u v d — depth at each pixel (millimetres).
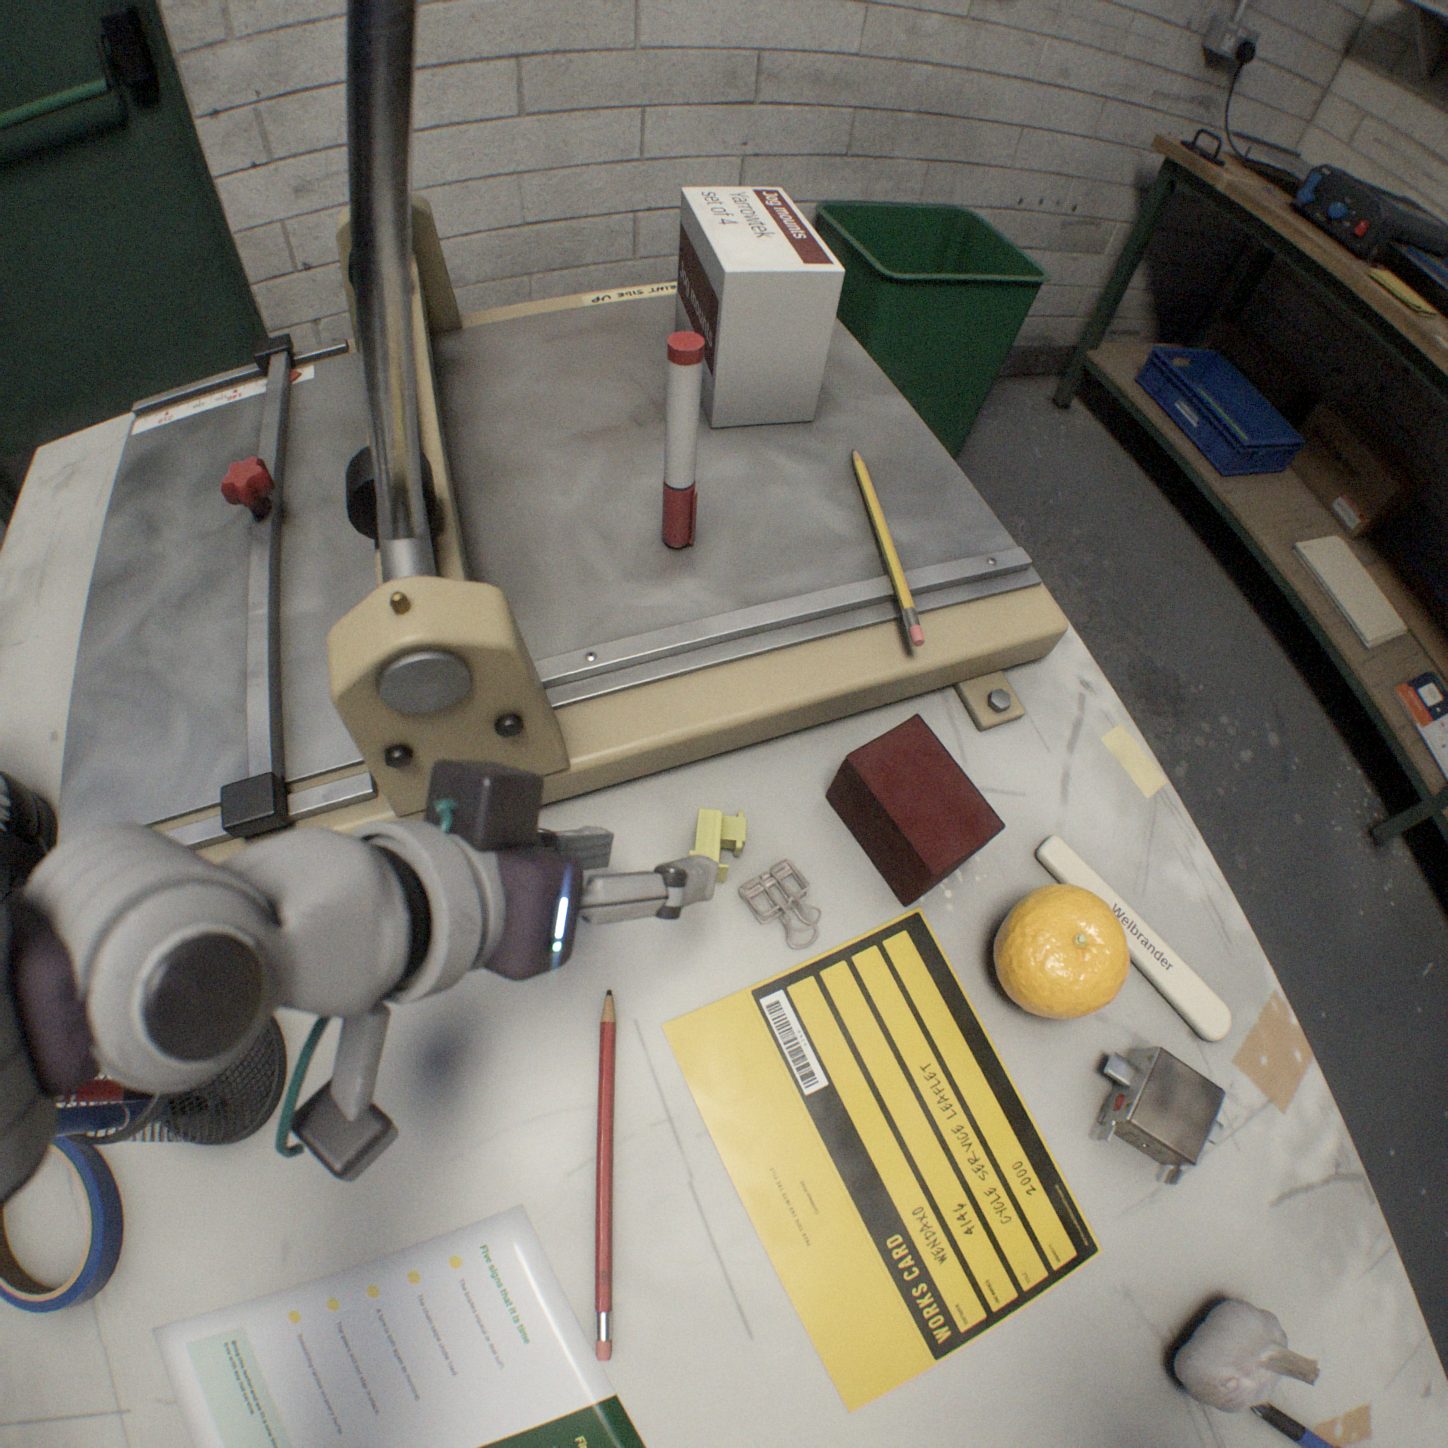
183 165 923
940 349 1410
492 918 175
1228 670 1556
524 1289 266
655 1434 238
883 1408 251
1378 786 1443
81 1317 215
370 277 176
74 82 707
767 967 354
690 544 425
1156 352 1646
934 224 1461
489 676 263
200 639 359
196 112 771
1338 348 1636
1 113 644
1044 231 1594
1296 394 1625
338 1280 254
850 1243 290
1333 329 1627
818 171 1303
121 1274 231
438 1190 283
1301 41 1167
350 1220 269
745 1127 314
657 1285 274
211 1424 205
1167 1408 249
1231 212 1236
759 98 1127
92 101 747
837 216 1383
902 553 440
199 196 986
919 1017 348
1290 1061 346
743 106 1134
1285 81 1274
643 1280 274
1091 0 1049
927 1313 275
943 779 358
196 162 931
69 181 830
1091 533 1725
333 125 897
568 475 445
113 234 952
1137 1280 284
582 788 374
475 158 1053
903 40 1080
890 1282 282
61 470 478
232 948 102
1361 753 1486
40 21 605
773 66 1075
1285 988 1175
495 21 856
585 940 351
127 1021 86
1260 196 1148
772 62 1067
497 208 1153
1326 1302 274
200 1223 253
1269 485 1614
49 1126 77
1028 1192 306
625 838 380
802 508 450
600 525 426
